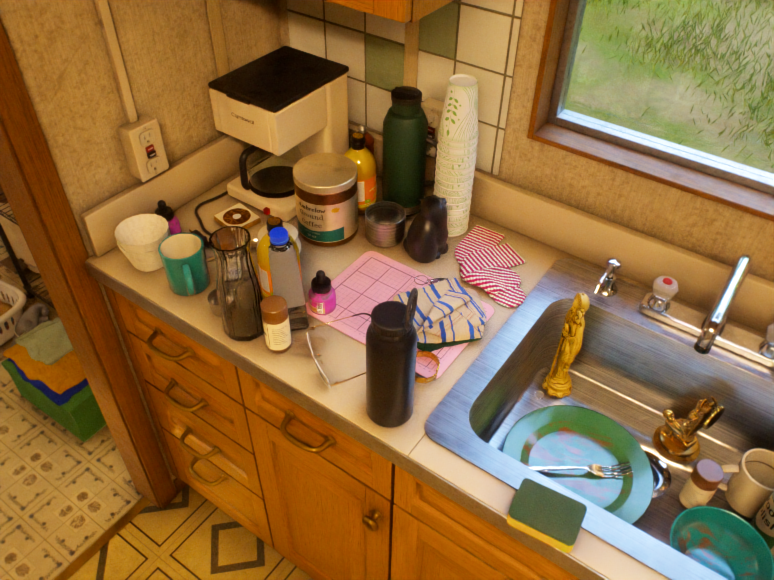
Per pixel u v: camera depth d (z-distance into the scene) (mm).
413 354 976
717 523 1105
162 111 1382
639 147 1275
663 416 1226
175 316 1247
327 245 1395
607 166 1268
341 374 1148
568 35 1235
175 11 1311
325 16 1460
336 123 1454
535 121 1300
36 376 1994
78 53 1181
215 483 1633
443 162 1327
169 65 1351
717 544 1105
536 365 1365
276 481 1467
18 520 1913
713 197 1175
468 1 1244
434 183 1437
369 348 967
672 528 1067
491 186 1418
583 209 1352
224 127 1391
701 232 1231
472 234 1432
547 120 1357
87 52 1194
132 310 1418
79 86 1207
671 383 1266
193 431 1607
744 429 1223
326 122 1422
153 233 1358
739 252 1210
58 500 1961
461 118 1253
